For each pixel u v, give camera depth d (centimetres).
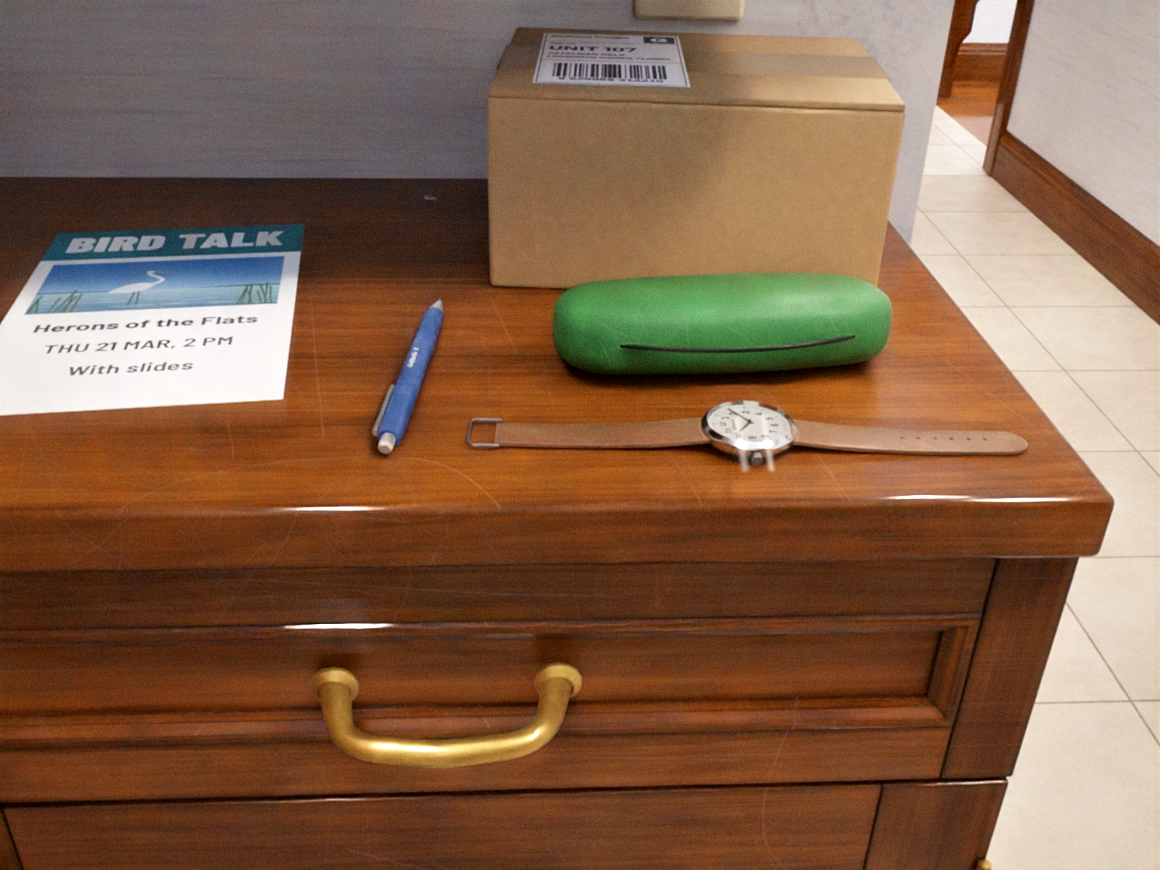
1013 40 344.7
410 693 50.8
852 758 53.4
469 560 44.8
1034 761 150.5
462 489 44.6
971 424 49.8
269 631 47.5
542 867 56.2
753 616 48.7
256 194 73.1
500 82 57.2
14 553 43.5
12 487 44.0
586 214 58.9
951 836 56.6
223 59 72.3
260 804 52.9
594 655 50.3
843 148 56.5
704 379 52.8
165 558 44.0
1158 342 260.4
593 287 52.3
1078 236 305.8
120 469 45.3
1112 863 136.8
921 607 48.9
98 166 75.4
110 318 57.0
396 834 54.4
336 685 48.4
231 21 71.2
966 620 49.2
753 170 57.3
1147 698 161.1
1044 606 49.2
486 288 61.2
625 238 59.5
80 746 50.2
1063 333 263.4
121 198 72.0
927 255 303.0
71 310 57.7
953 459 47.3
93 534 43.3
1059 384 241.8
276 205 71.5
